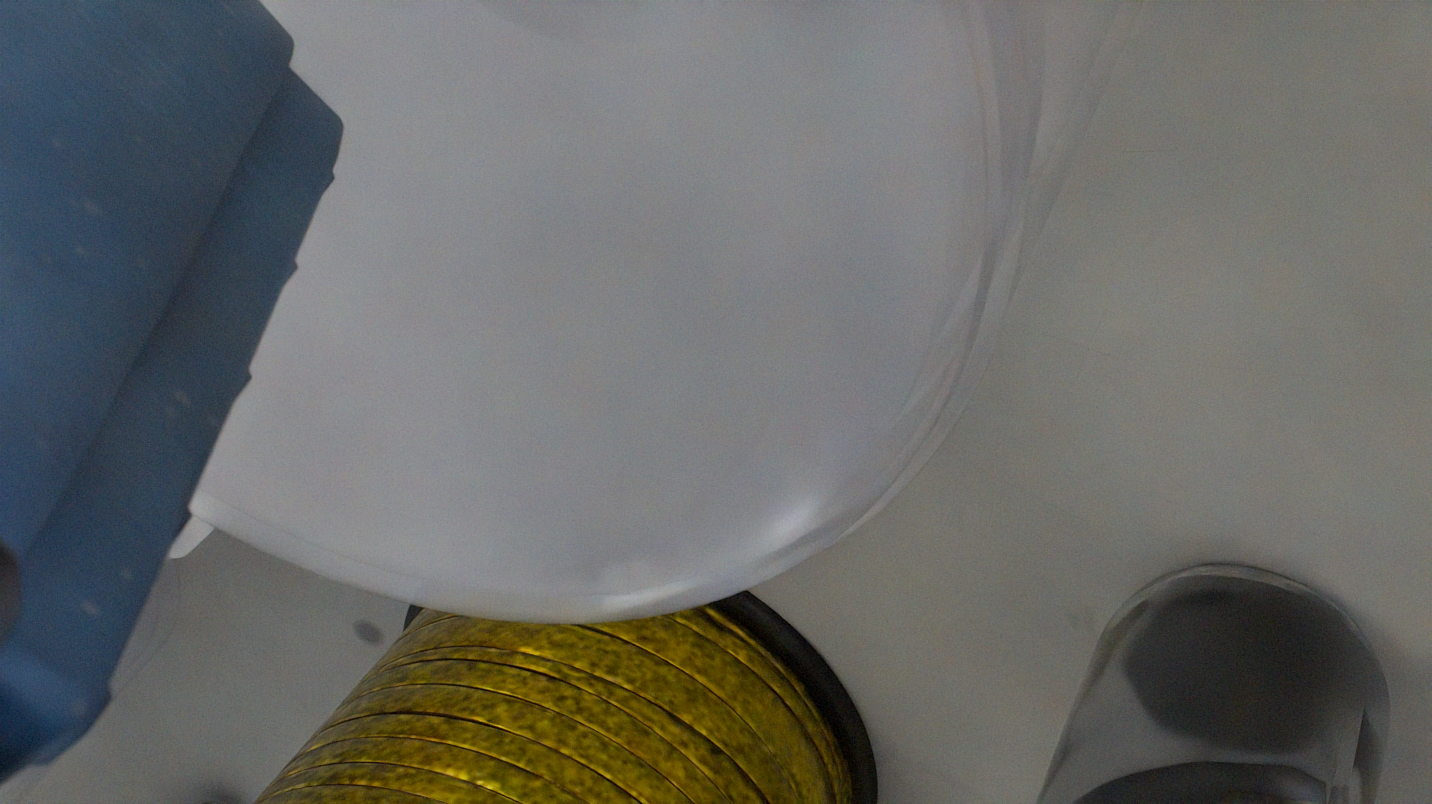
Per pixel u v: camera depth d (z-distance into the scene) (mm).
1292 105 199
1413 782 253
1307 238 208
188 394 54
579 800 236
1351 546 232
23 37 56
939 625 261
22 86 54
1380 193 202
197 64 64
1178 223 211
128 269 53
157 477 50
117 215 54
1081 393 230
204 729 324
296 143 69
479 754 236
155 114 60
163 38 63
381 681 254
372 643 298
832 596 263
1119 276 218
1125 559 244
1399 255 206
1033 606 254
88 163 54
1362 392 218
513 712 242
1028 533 246
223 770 330
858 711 276
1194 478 233
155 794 340
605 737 243
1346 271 209
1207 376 223
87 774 342
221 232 61
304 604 296
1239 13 195
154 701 323
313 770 240
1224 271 214
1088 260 218
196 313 56
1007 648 260
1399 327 212
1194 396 225
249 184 64
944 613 259
